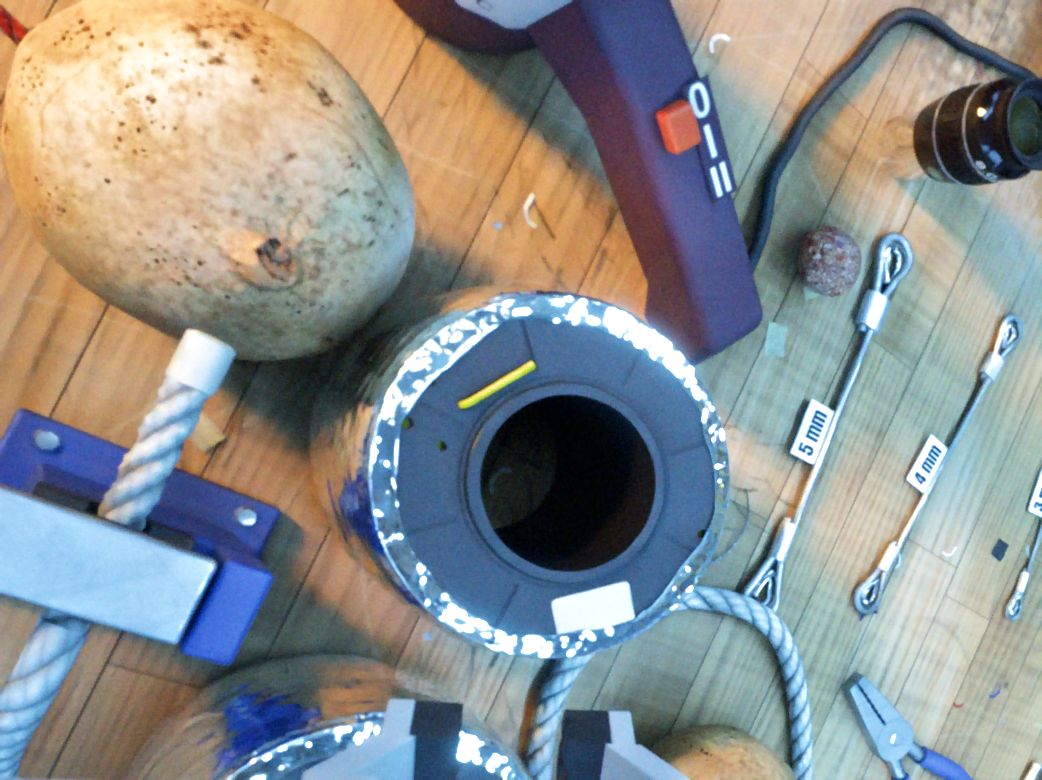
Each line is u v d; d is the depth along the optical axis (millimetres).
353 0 376
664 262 418
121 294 312
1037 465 658
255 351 338
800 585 562
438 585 349
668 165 383
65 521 287
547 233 437
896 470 586
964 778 663
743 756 489
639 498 399
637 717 517
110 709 378
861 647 600
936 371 589
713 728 500
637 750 227
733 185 407
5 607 353
